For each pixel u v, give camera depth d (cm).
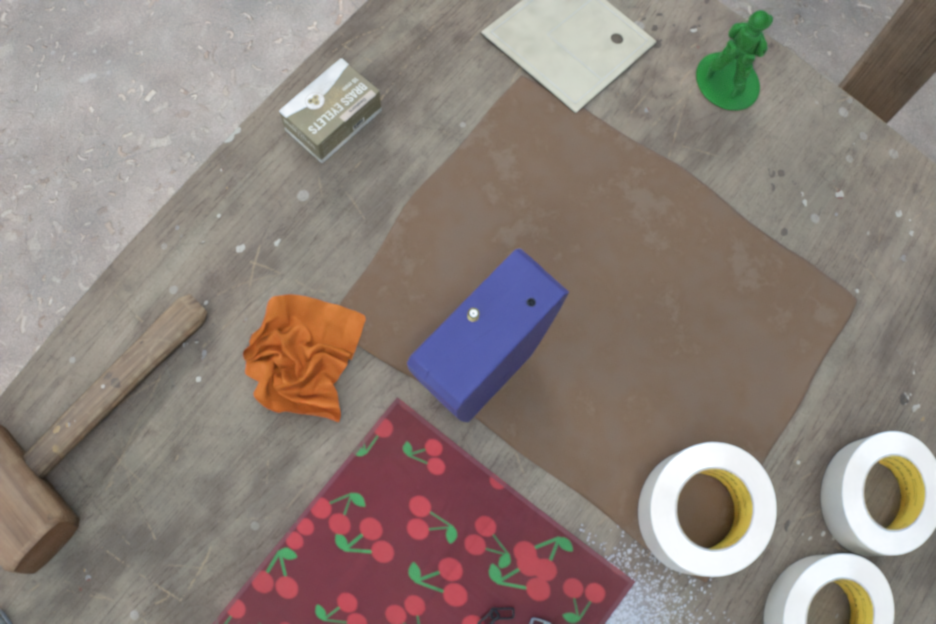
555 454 79.8
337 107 85.1
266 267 83.9
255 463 77.9
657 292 85.4
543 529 77.5
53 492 72.9
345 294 83.5
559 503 78.5
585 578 76.3
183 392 79.5
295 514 76.7
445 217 86.5
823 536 78.7
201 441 78.2
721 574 72.1
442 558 76.2
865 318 86.0
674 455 76.7
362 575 75.3
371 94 85.8
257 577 74.5
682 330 84.3
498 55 93.0
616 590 76.1
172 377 79.9
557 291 65.8
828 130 92.9
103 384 75.9
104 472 76.5
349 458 78.5
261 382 78.4
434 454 79.1
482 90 91.4
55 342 80.1
